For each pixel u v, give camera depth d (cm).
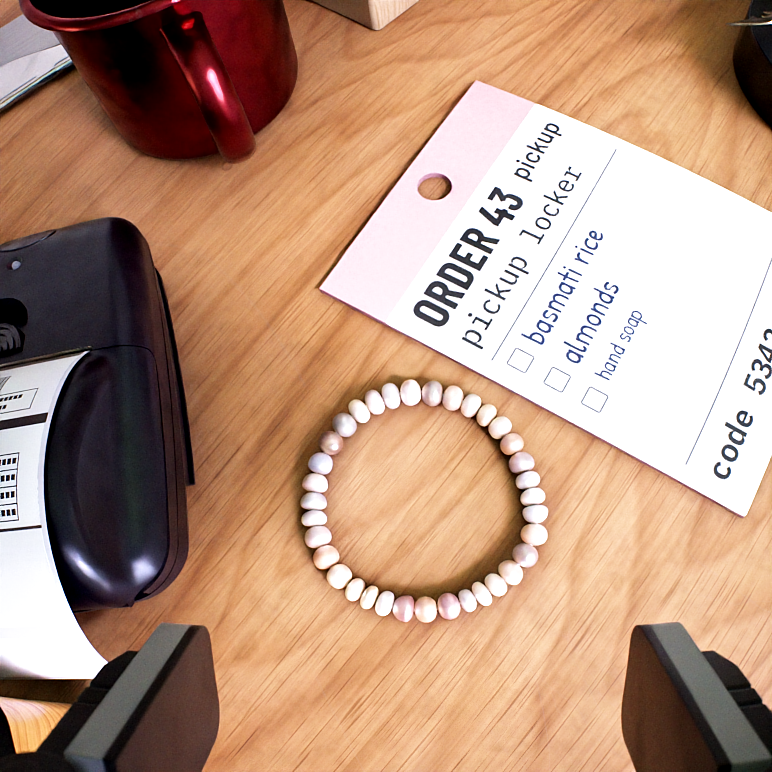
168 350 19.9
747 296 20.4
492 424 19.5
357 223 23.2
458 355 20.8
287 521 19.8
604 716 16.9
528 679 17.5
